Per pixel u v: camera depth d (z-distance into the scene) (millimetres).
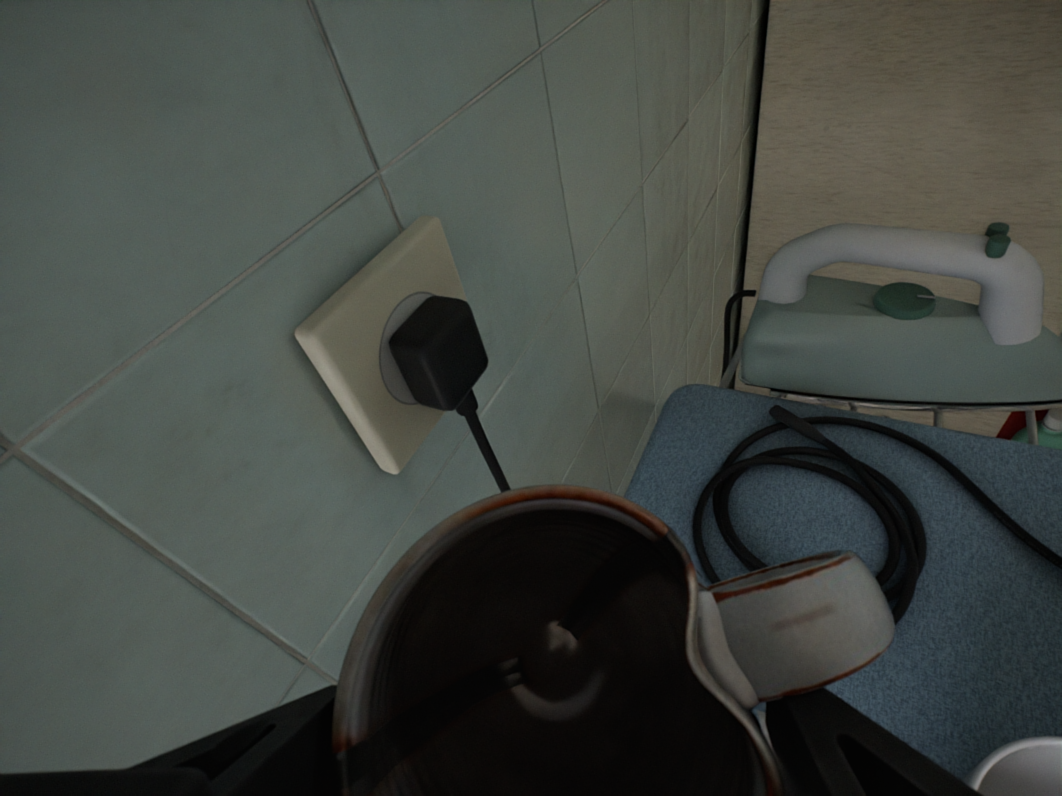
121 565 164
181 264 162
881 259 401
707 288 854
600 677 188
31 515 142
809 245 422
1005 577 330
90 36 133
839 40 780
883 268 976
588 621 194
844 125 850
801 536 373
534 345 373
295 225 192
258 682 219
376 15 205
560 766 170
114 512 159
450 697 168
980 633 312
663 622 166
